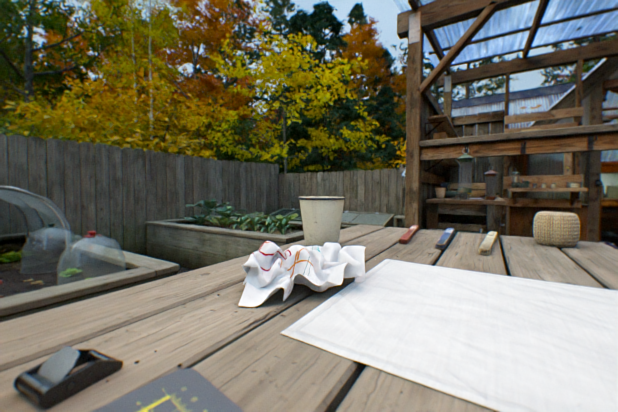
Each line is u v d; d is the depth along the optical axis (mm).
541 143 1556
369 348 208
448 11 1766
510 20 2376
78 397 160
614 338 221
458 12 1736
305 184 5888
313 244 537
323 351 206
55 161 3051
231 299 303
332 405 163
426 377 177
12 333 231
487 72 3219
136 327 243
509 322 250
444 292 324
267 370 185
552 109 3076
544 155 3145
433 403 157
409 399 160
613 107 4508
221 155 15465
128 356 201
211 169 4761
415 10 1871
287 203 6161
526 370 184
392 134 18841
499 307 282
